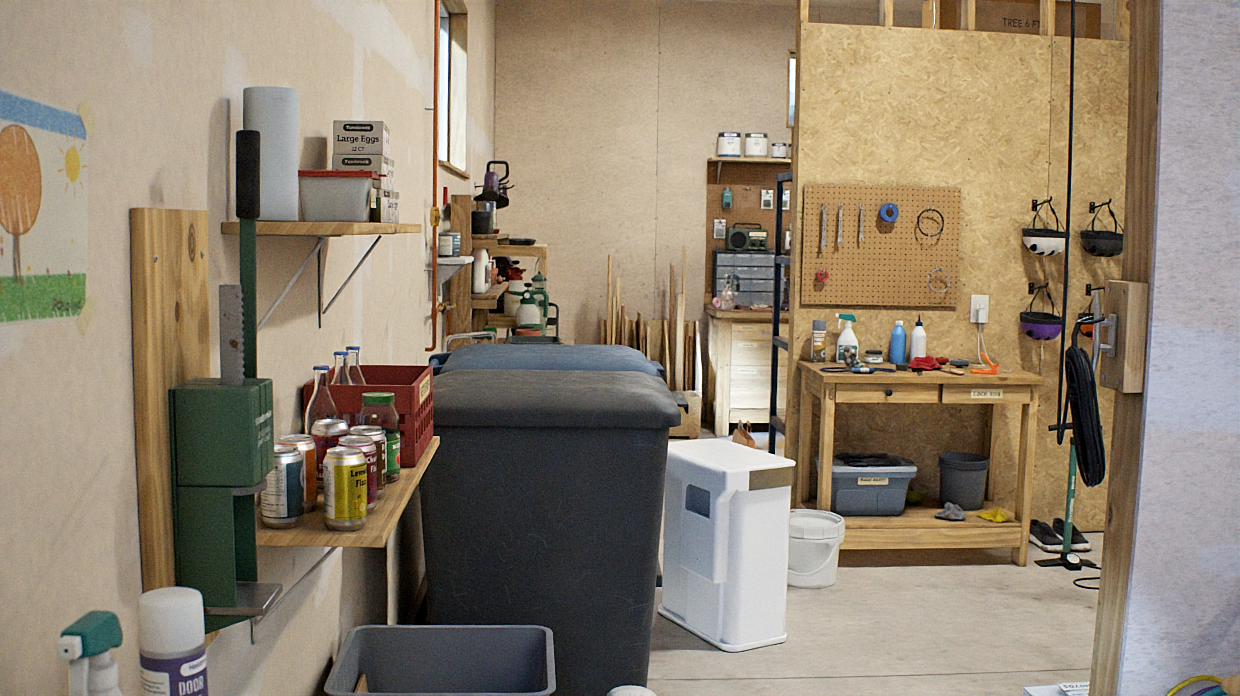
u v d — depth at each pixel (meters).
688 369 8.433
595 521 2.797
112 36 1.197
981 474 5.103
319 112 2.297
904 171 5.225
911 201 5.220
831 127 5.188
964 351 5.330
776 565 3.943
